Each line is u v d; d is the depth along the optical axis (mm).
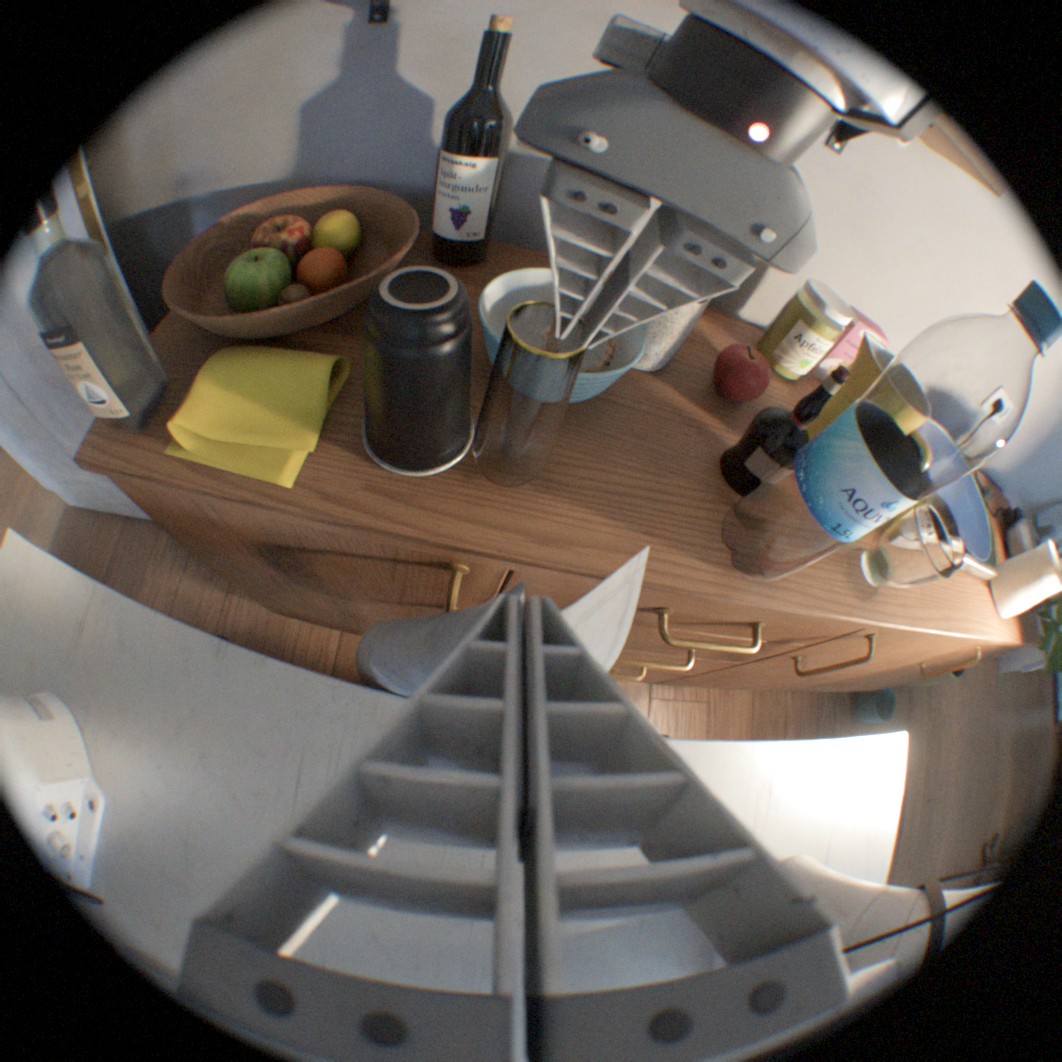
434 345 233
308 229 360
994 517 591
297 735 293
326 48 232
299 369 316
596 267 156
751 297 532
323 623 854
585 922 267
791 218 100
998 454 609
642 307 177
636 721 62
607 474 372
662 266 149
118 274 327
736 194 99
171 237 458
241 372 311
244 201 432
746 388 413
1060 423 419
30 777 126
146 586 957
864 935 149
